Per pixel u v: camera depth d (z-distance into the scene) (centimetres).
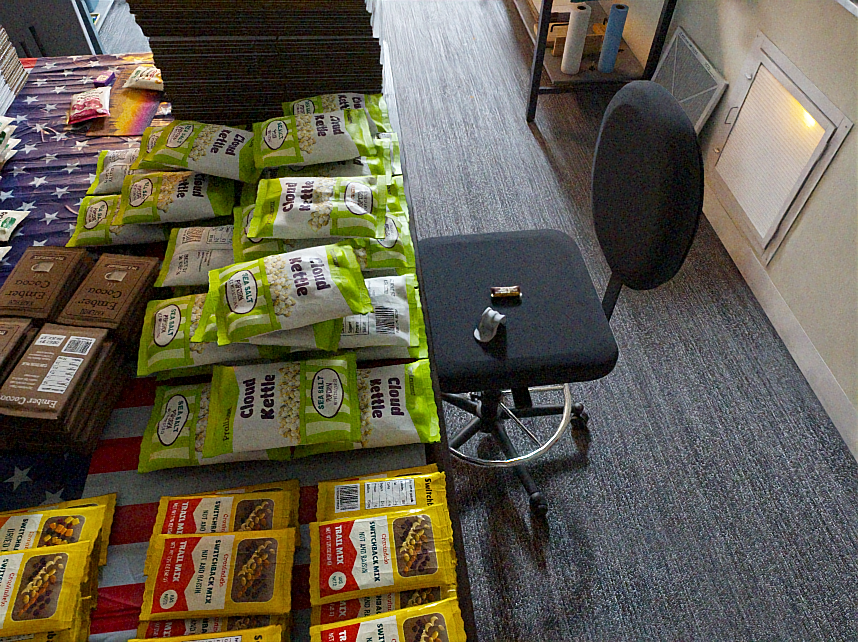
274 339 85.6
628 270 125.0
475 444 192.4
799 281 209.8
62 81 155.6
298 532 80.8
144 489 85.6
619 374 209.9
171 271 101.7
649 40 302.7
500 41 363.3
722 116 245.7
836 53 185.0
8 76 148.8
